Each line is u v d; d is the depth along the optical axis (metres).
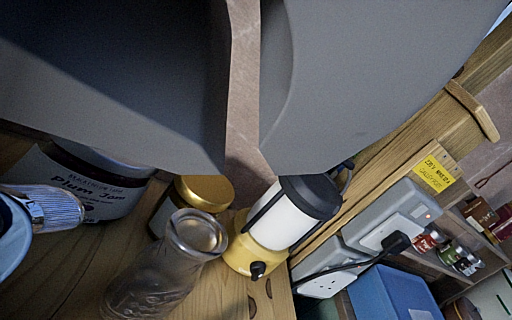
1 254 0.185
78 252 0.308
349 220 0.490
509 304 0.845
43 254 0.296
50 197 0.192
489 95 0.566
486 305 0.889
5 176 0.303
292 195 0.371
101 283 0.302
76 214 0.198
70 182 0.289
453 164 0.459
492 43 0.448
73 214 0.197
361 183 0.517
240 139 0.485
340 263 0.508
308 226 0.415
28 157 0.290
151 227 0.359
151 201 0.402
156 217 0.353
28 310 0.272
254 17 0.361
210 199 0.343
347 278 0.540
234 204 0.588
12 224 0.184
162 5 0.055
